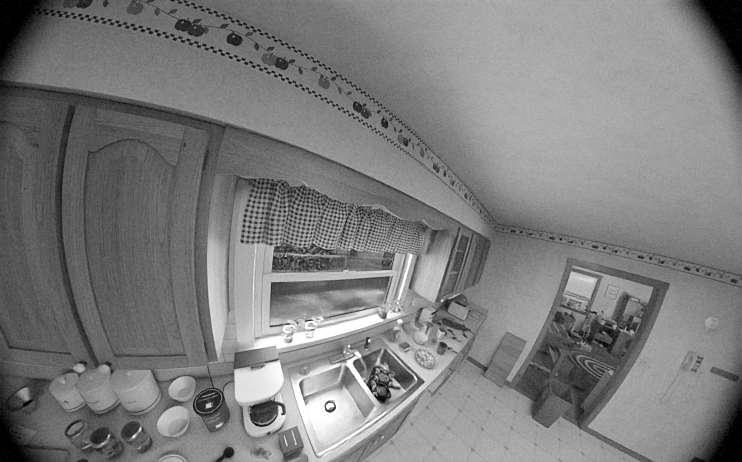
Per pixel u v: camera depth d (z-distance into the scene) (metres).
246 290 0.629
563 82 0.188
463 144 0.616
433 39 0.230
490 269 2.103
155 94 0.151
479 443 0.859
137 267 0.203
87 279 0.123
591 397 0.842
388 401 0.836
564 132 0.313
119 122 0.125
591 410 0.676
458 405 1.310
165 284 0.251
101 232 0.143
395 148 0.576
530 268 1.669
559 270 1.384
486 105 0.369
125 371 0.238
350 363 0.950
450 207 0.961
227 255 0.542
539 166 0.538
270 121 0.317
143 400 0.243
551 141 0.376
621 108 0.139
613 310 2.143
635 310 1.589
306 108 0.357
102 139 0.111
